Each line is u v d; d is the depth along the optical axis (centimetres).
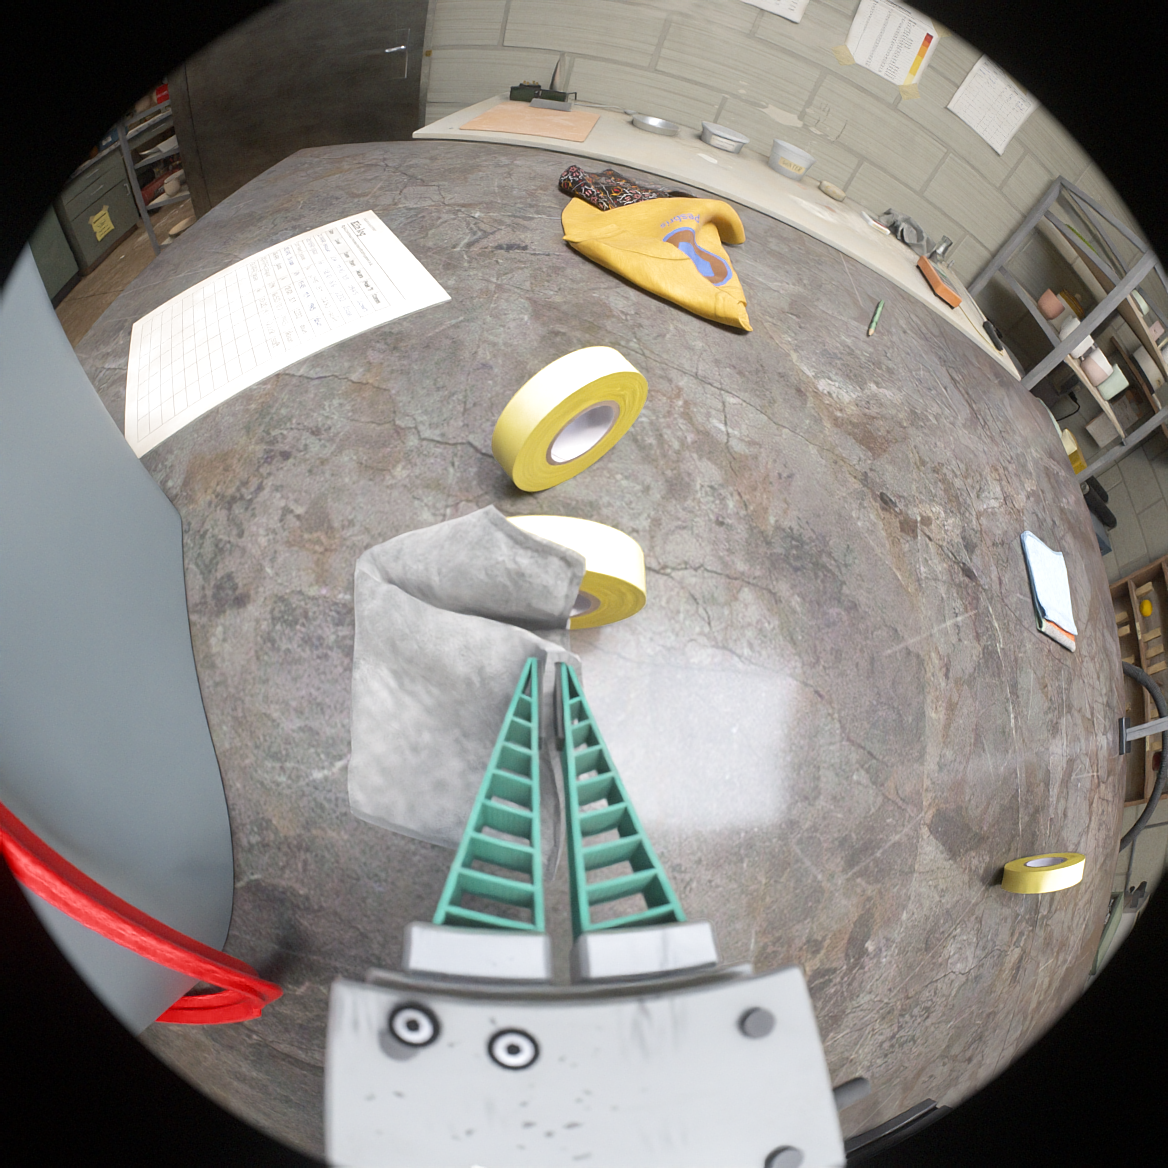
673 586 25.3
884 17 27.8
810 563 27.9
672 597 25.0
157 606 15.5
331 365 26.4
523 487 23.4
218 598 19.7
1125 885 51.8
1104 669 35.3
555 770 15.8
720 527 27.4
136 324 24.4
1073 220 47.3
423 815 18.0
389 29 42.1
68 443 9.0
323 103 59.5
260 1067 9.2
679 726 22.5
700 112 74.2
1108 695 33.9
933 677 27.0
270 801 16.8
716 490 28.3
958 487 36.1
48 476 7.7
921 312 52.8
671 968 6.6
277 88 50.3
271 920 14.3
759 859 20.4
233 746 17.3
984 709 27.1
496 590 15.5
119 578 12.4
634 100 74.2
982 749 25.7
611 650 23.3
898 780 23.5
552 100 67.5
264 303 27.4
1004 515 37.3
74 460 9.5
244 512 21.7
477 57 62.8
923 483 34.4
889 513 31.6
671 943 7.1
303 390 25.3
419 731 19.3
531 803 10.6
